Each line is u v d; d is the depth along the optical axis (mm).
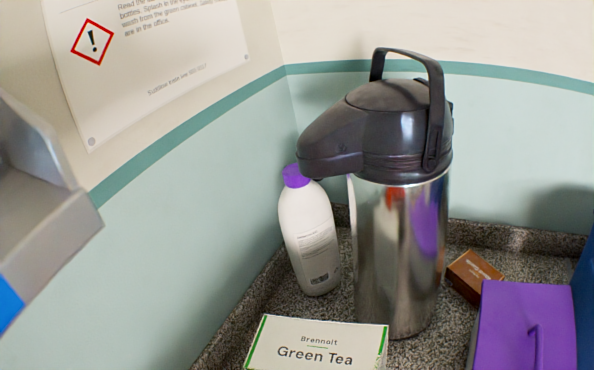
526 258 496
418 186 290
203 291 428
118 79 271
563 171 395
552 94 344
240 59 438
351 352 291
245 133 478
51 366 205
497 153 452
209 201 426
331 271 530
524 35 321
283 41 518
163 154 345
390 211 311
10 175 115
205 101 394
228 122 440
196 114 383
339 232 690
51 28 184
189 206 393
